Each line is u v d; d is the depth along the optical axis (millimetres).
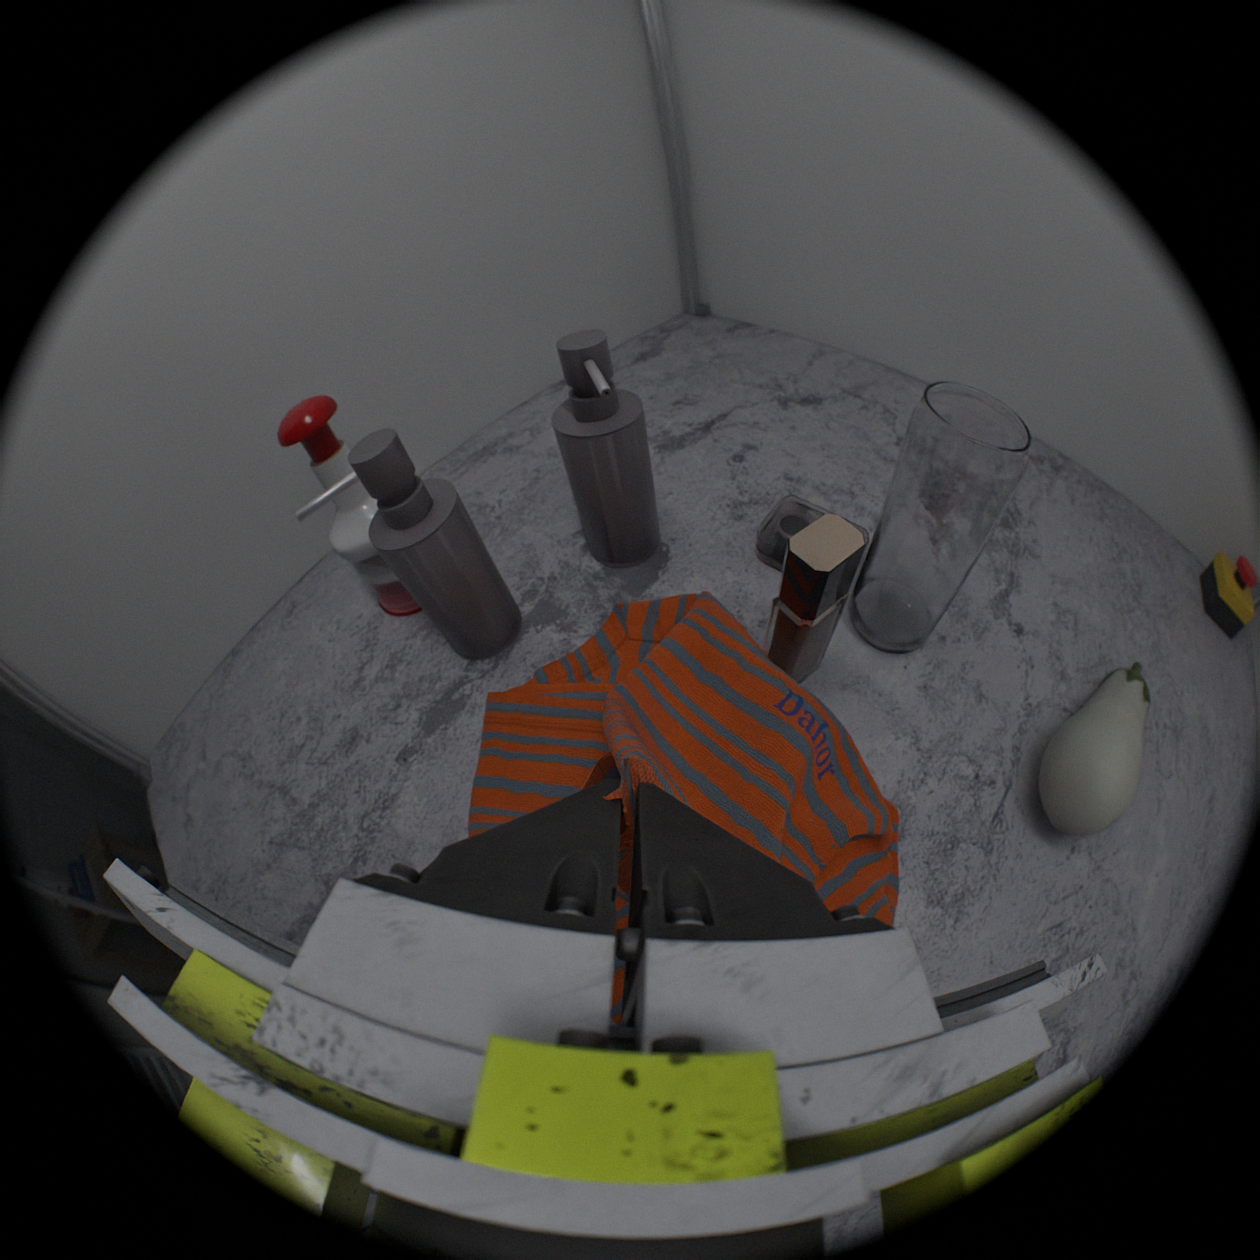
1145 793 190
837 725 251
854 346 524
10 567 144
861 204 354
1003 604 303
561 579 377
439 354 425
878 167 298
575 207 412
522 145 313
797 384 496
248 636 407
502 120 277
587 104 311
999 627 293
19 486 132
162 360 210
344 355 348
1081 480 364
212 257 191
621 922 230
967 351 408
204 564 336
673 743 269
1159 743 204
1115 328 229
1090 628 274
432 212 313
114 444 207
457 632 313
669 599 341
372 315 344
